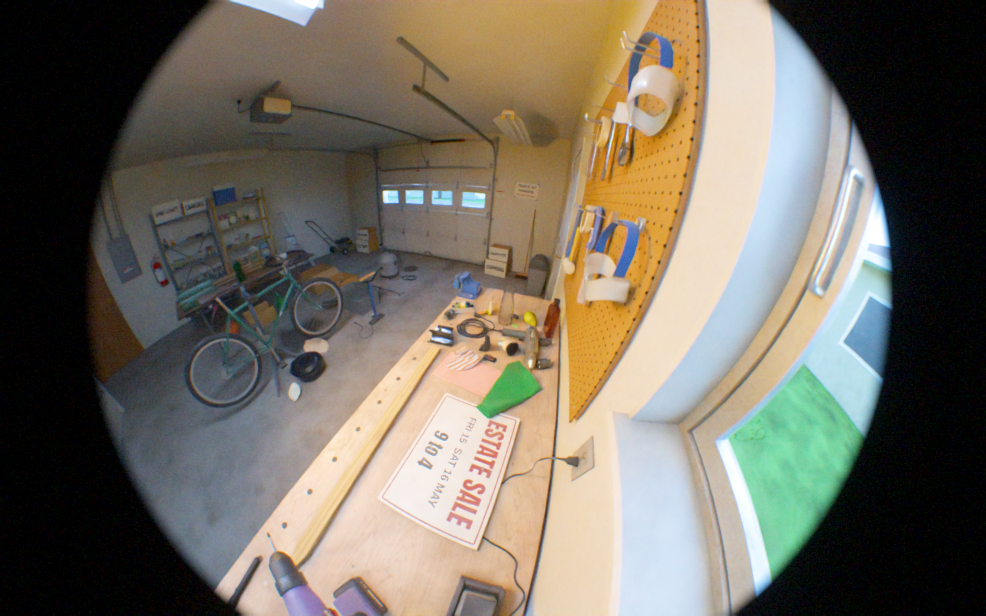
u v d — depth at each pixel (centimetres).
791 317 9.1
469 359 82.9
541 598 15.8
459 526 31.7
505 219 372.3
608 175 53.8
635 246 26.5
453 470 44.4
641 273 28.7
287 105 93.3
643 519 12.2
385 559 22.3
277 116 94.0
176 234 110.1
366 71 99.7
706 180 15.6
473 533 30.5
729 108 9.2
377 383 157.5
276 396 118.3
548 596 15.0
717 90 9.9
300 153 285.8
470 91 153.1
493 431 56.1
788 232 8.0
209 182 140.9
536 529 32.1
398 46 77.4
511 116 155.4
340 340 194.7
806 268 7.1
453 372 76.9
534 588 19.8
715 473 12.2
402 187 393.1
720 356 15.9
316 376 143.5
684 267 20.3
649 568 7.2
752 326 13.1
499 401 65.5
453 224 402.4
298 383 136.6
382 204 425.8
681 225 21.3
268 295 247.3
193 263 134.7
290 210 311.0
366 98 147.9
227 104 61.8
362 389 149.0
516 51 86.7
